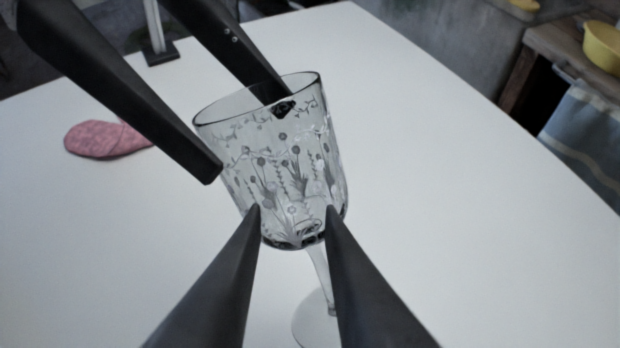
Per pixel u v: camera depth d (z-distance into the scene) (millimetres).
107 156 486
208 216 445
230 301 90
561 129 753
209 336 74
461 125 583
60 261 387
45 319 340
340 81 639
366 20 800
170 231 427
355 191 483
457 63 1088
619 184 680
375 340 74
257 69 209
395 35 764
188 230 430
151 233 424
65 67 154
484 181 506
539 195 494
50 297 357
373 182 495
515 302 387
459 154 539
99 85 155
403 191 487
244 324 105
